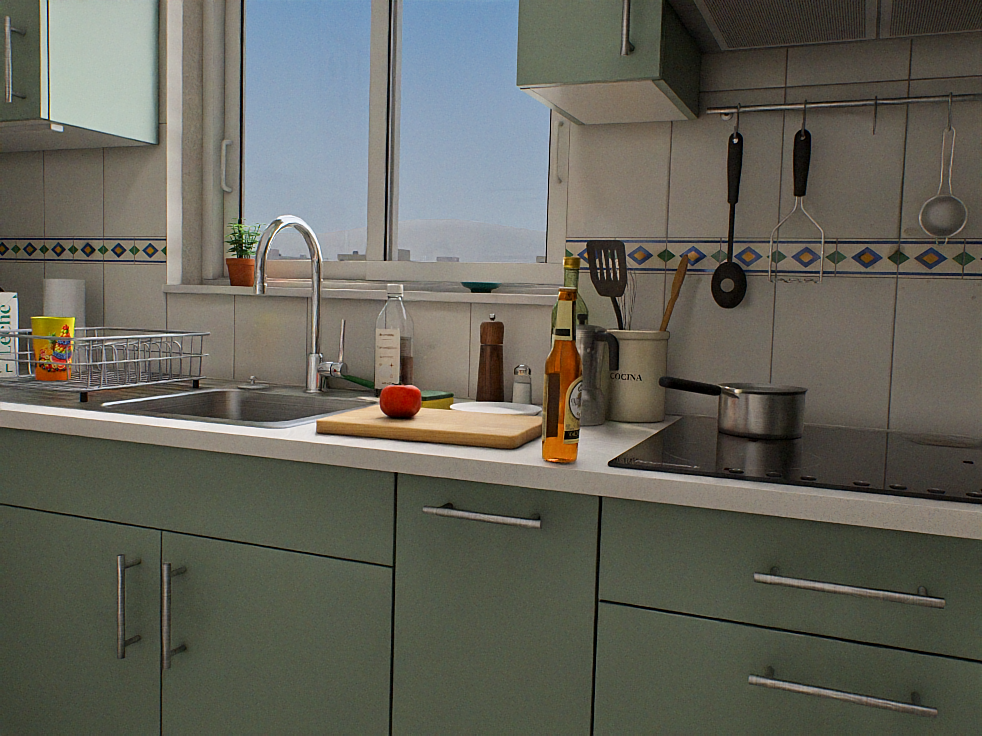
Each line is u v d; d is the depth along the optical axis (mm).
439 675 1264
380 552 1290
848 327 1577
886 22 1405
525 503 1199
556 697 1198
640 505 1139
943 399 1526
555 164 1858
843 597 1052
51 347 1791
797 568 1070
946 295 1515
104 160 2206
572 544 1177
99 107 1964
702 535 1111
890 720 1040
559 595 1188
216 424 1418
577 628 1181
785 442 1364
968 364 1508
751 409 1395
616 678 1164
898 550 1027
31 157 2298
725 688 1111
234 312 2082
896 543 1027
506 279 1951
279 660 1369
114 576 1488
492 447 1272
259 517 1368
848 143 1560
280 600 1362
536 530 1196
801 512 1030
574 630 1183
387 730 1302
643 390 1570
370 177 2065
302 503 1337
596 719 1178
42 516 1544
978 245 1492
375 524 1290
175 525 1432
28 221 2315
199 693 1433
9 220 2341
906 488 1044
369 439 1317
